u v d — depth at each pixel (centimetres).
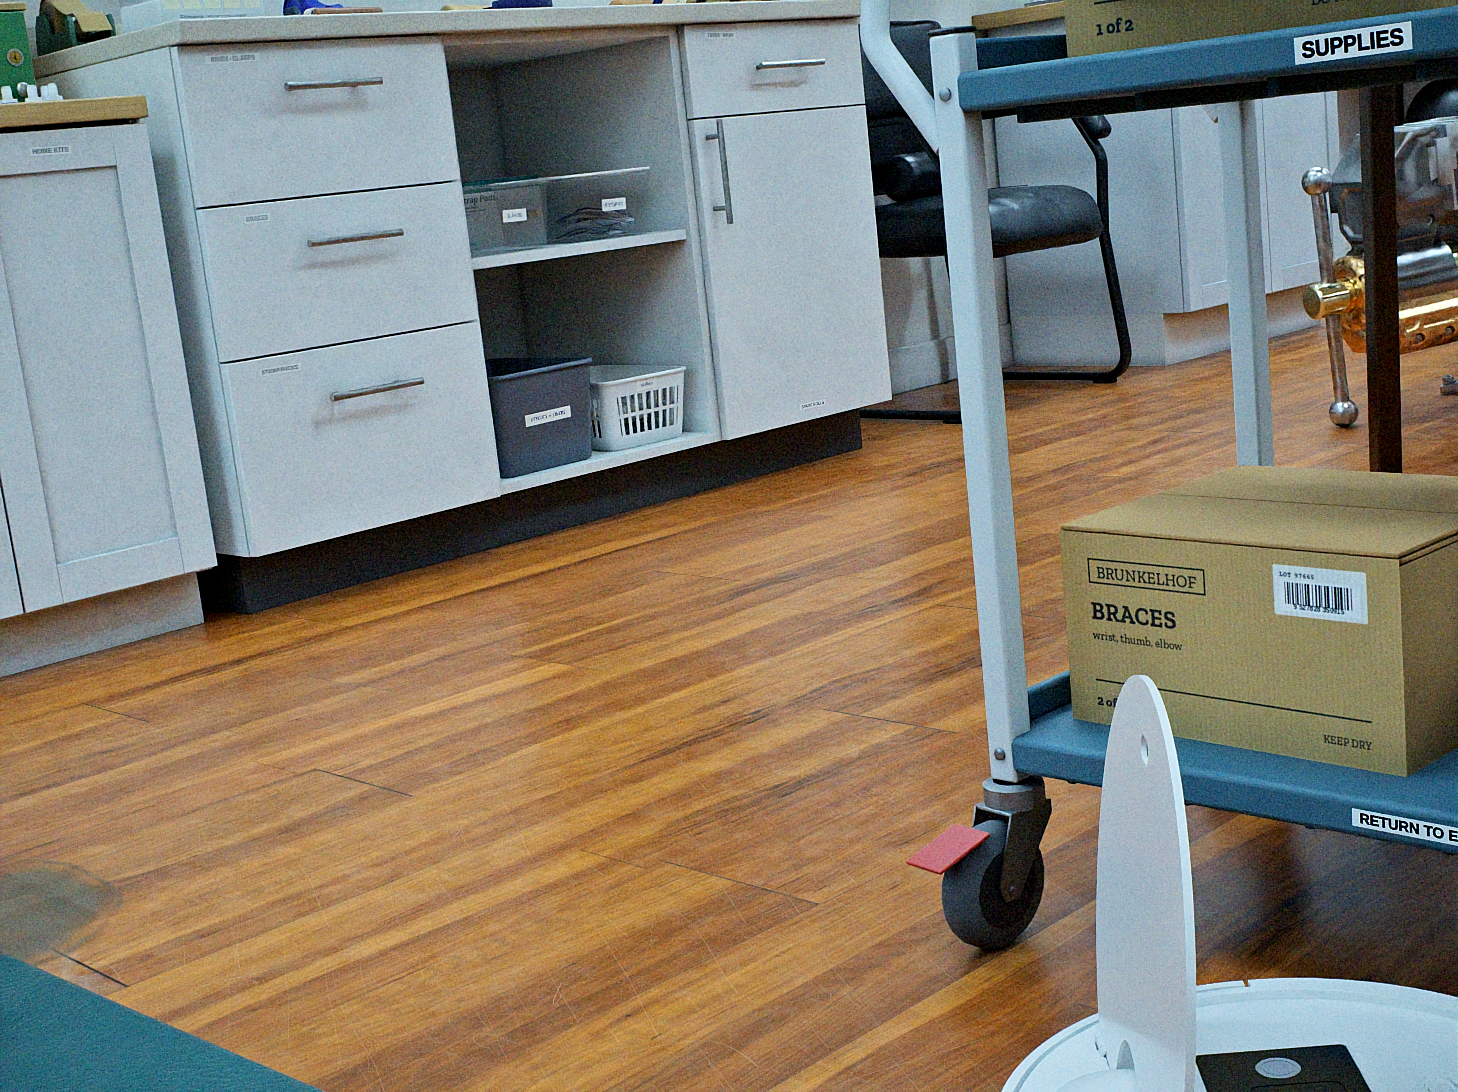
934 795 183.5
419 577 314.2
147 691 257.4
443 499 314.7
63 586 273.3
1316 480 151.4
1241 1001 119.7
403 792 202.0
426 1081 135.6
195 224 282.5
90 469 275.7
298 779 210.5
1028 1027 134.0
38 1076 36.2
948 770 190.3
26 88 287.7
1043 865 149.0
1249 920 147.6
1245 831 165.8
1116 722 110.7
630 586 290.2
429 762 211.6
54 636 280.3
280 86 288.3
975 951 147.4
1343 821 126.1
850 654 237.8
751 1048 135.4
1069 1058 113.6
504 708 230.2
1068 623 146.6
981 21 488.2
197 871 184.3
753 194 359.8
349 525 302.3
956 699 213.9
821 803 184.7
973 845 142.8
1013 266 503.2
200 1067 35.9
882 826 176.7
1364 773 129.4
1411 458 324.2
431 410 311.8
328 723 231.9
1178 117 459.1
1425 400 382.3
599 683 236.9
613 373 373.7
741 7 351.6
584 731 217.1
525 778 202.3
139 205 277.5
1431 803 122.6
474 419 318.0
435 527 323.8
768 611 264.8
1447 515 134.2
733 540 316.7
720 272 355.2
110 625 286.3
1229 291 166.4
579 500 345.6
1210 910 150.2
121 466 279.0
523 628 270.4
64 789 216.2
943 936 150.8
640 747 208.8
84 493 275.3
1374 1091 107.1
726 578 288.6
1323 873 154.9
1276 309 512.1
